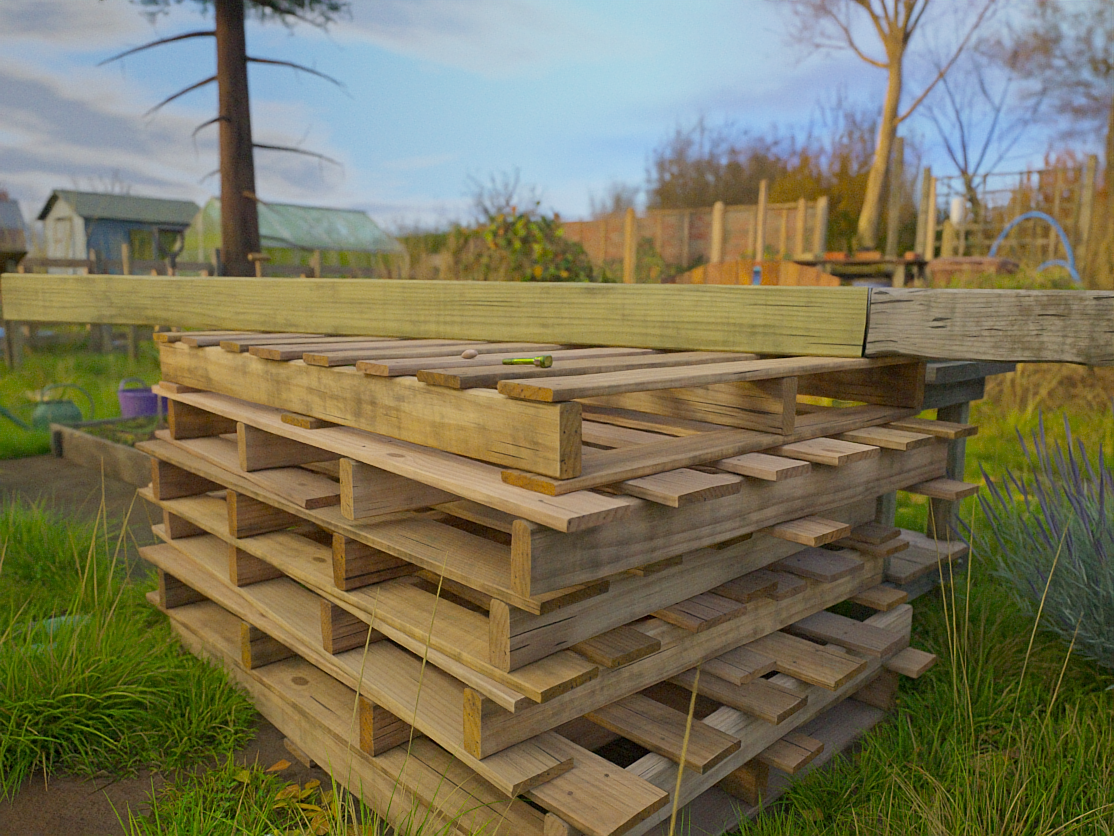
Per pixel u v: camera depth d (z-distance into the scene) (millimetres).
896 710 1721
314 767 1482
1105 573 1632
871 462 1373
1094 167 7583
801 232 9385
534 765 1034
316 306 1811
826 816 1333
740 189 24802
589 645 1138
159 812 1320
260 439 1513
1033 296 1313
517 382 972
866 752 1557
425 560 1107
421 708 1170
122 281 2006
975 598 2165
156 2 8996
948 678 1684
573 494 953
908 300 1384
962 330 1356
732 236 10275
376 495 1227
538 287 1618
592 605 1102
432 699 1196
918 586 1910
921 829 1176
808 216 9623
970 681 1731
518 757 1051
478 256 6485
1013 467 4114
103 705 1534
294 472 1521
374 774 1313
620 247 11376
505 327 1654
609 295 1568
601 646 1134
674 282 6525
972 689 1775
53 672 1523
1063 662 1780
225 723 1589
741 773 1369
